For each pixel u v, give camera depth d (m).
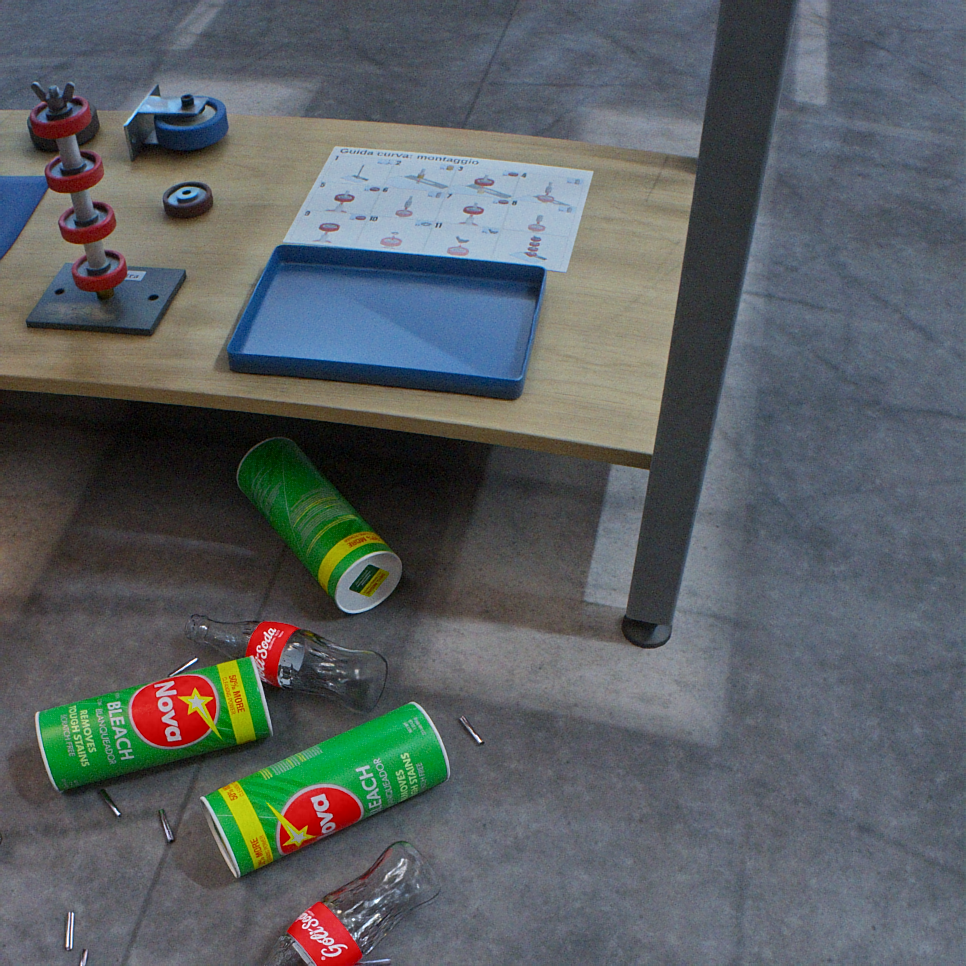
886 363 1.186
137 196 1.116
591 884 0.921
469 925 0.913
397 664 1.033
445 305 0.988
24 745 1.023
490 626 1.045
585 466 1.132
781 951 0.882
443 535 1.100
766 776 0.955
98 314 1.009
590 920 0.907
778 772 0.956
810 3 1.608
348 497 1.132
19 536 1.144
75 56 1.650
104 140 1.180
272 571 1.094
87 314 1.012
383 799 0.925
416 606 1.062
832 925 0.889
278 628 0.998
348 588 1.029
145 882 0.951
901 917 0.887
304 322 0.989
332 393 0.944
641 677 1.009
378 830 0.957
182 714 0.950
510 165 1.097
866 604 1.031
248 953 0.916
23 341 1.014
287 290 1.014
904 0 1.609
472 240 1.036
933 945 0.874
